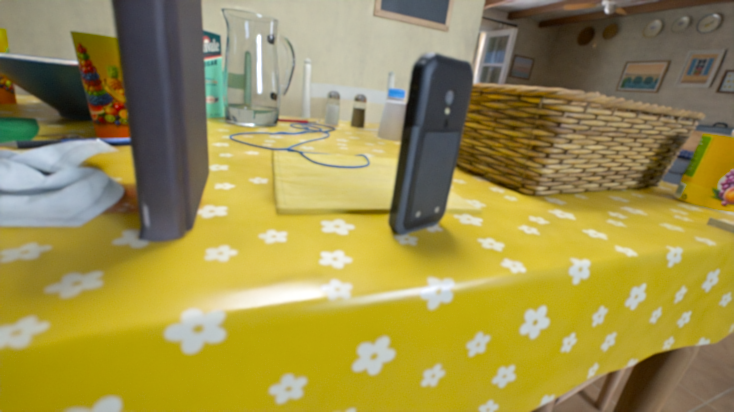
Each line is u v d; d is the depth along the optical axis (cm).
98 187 24.3
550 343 24.7
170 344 13.9
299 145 53.5
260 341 15.6
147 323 13.6
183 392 14.6
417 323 19.2
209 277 17.0
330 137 65.0
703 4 416.4
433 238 25.0
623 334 30.0
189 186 20.6
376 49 166.9
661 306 31.0
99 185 24.4
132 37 16.0
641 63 520.1
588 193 45.7
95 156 34.5
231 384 15.7
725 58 433.6
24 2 115.4
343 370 18.2
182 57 18.5
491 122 42.7
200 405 15.2
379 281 18.5
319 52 157.2
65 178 24.5
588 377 30.0
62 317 13.3
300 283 17.4
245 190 30.1
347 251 21.4
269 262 19.0
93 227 20.4
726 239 33.4
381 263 20.5
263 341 15.7
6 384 12.0
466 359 22.1
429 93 20.8
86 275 16.0
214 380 15.2
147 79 16.8
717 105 441.7
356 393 19.1
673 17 483.5
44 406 12.6
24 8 115.9
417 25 170.3
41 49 121.3
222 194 28.4
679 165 406.8
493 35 578.5
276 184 31.3
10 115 48.8
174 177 19.0
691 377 117.1
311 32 152.8
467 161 48.3
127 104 17.1
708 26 447.6
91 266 16.7
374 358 18.8
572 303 24.6
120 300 14.6
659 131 47.0
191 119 21.6
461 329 20.9
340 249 21.6
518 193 41.0
